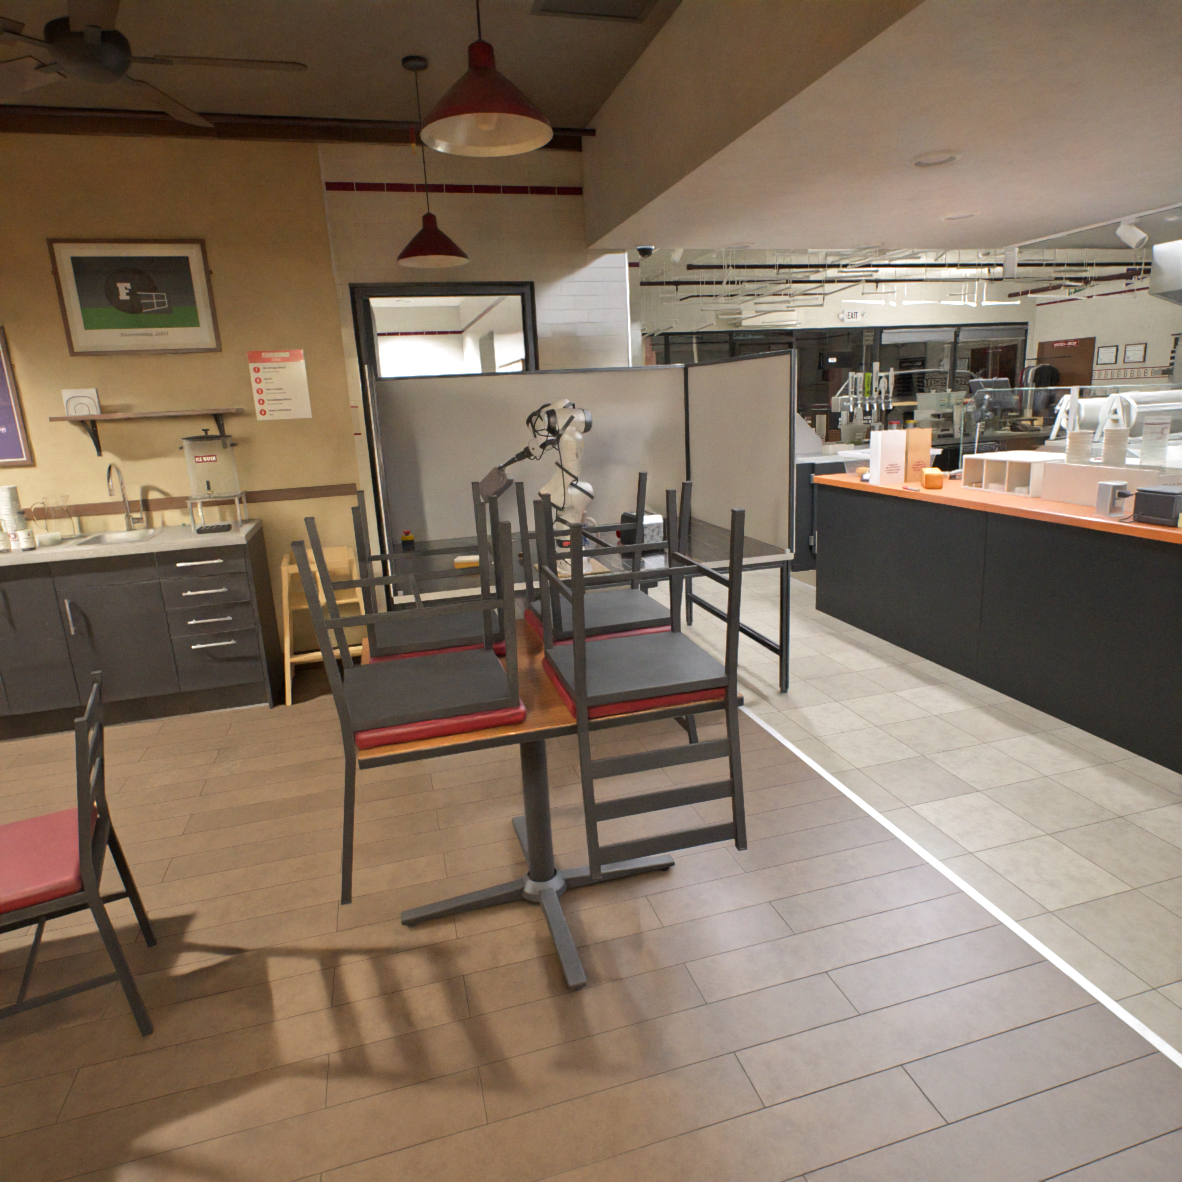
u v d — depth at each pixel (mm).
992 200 3705
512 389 4402
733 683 1817
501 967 2057
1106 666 3101
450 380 4302
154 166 3778
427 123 1762
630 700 1786
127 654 3697
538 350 4476
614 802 1781
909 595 4233
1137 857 2383
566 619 2340
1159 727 2912
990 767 2977
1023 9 1782
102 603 3620
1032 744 3145
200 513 4093
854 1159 1501
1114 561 3015
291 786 3111
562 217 4353
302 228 4010
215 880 2507
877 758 3094
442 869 2504
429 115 1755
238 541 3689
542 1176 1499
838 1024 1819
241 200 3909
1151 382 11291
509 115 1928
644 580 3475
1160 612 2858
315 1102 1684
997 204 3797
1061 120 2581
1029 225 4375
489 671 1923
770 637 4659
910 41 1920
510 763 3212
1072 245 5144
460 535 4503
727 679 1811
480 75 1760
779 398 3606
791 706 3639
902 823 2631
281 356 4108
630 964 2044
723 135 2687
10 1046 1879
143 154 3755
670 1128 1583
